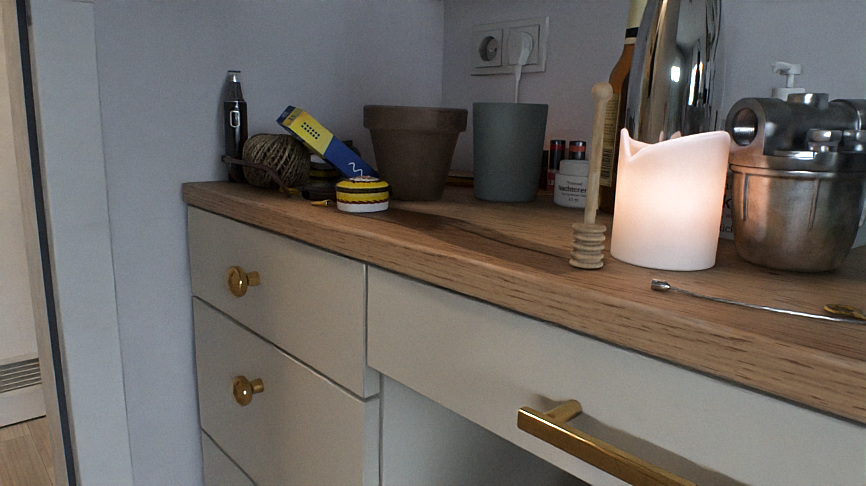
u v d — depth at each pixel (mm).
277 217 552
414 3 959
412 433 534
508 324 359
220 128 774
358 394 494
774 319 269
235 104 722
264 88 807
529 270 347
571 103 841
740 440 263
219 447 760
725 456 268
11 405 1523
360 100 919
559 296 322
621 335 296
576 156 691
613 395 310
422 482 555
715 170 345
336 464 536
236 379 616
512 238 440
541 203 632
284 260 562
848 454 231
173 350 780
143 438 771
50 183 637
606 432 316
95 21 654
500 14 916
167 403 786
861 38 579
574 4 818
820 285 331
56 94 627
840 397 227
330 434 537
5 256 1461
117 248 711
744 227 371
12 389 1526
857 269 371
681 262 353
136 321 741
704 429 275
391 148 602
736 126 368
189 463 822
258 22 785
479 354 381
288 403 593
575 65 828
